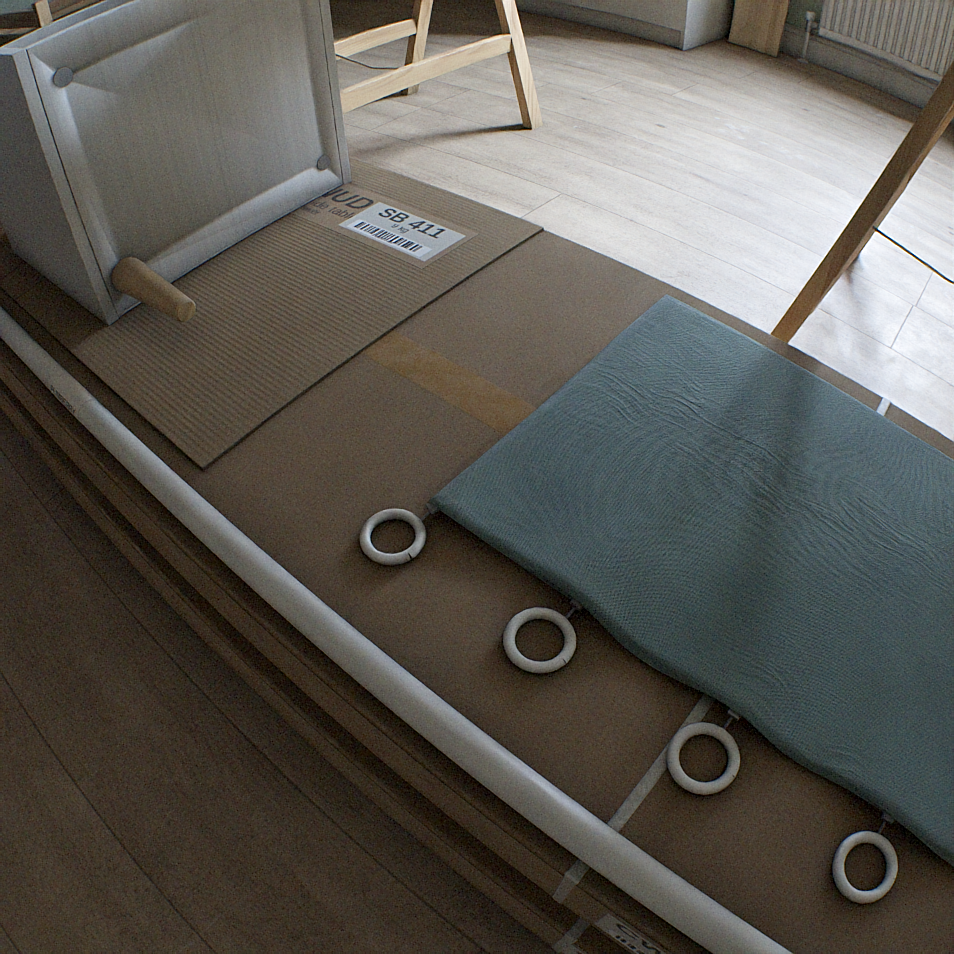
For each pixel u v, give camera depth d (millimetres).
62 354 776
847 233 693
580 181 1439
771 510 600
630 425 661
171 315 713
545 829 443
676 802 465
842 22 1870
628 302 778
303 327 762
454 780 483
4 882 648
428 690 499
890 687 497
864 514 594
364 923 643
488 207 900
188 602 702
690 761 482
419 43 1642
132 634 839
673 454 640
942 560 562
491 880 549
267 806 716
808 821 447
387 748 540
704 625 539
